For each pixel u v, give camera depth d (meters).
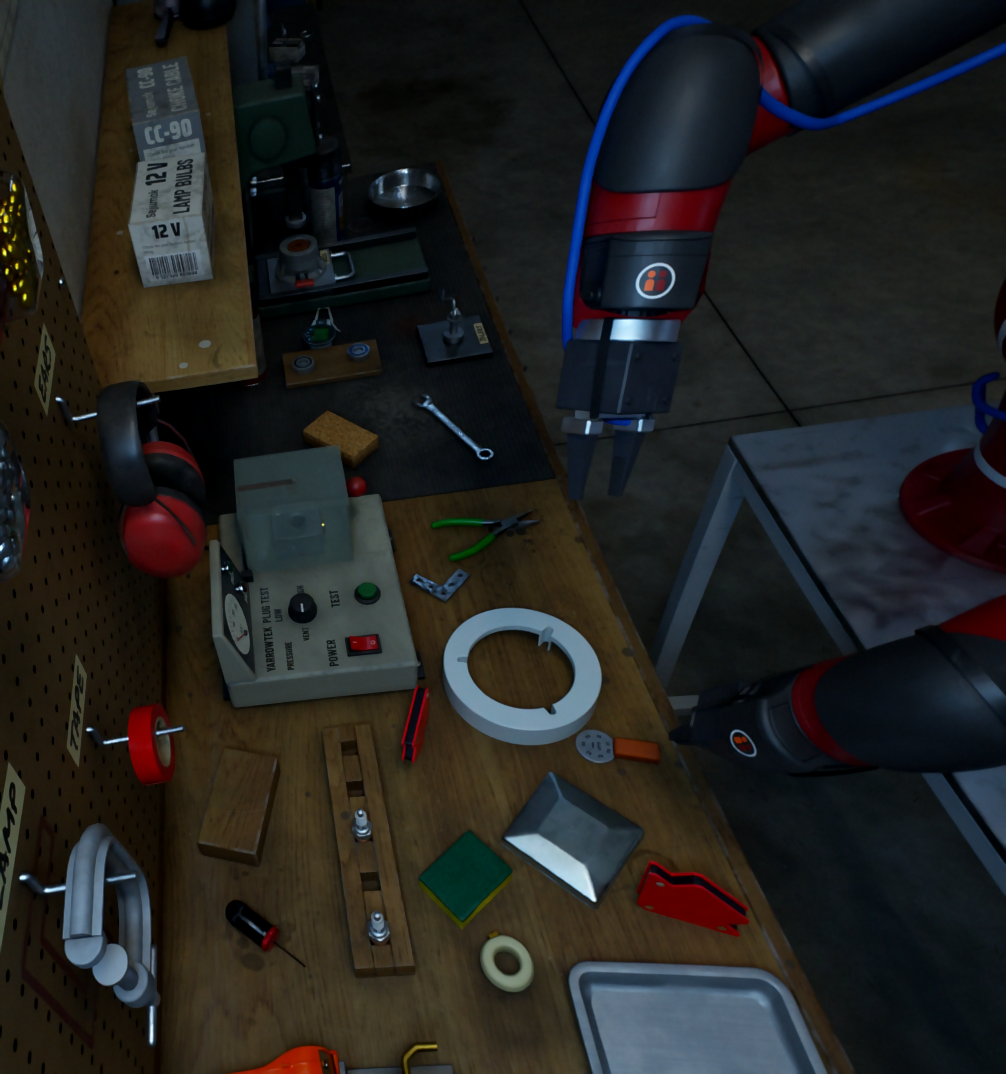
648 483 2.484
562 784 1.026
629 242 0.644
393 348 1.614
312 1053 0.872
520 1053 0.885
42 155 1.056
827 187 3.205
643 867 0.975
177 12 1.667
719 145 0.641
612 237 0.653
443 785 1.060
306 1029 0.921
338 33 4.761
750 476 1.280
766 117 0.759
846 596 1.128
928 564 1.143
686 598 1.556
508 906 0.967
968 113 3.322
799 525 1.205
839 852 1.822
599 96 3.884
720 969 0.888
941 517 1.172
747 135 0.651
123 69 1.577
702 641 2.148
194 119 1.185
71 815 0.639
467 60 4.315
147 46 1.623
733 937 0.926
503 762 1.069
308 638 1.140
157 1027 0.923
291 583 1.204
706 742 0.863
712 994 0.894
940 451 1.250
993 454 1.102
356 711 1.140
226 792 1.054
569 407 0.723
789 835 1.851
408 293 1.702
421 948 0.952
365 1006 0.926
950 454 1.232
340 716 1.139
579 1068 0.873
